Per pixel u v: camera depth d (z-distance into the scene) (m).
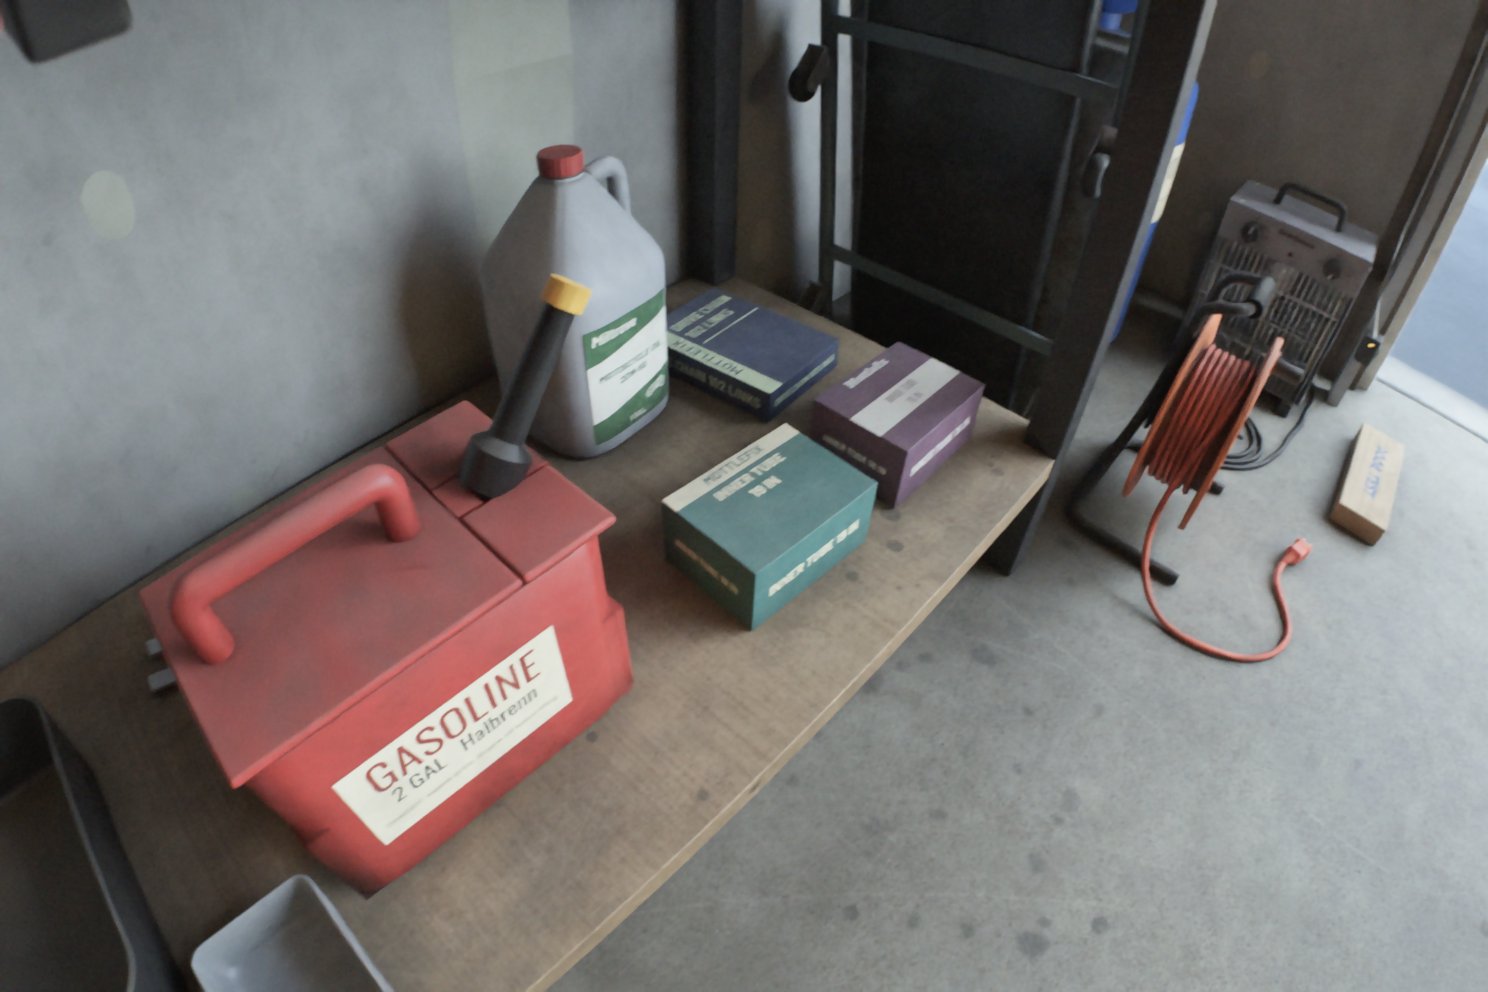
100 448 0.575
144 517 0.639
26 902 0.414
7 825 0.454
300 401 0.722
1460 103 0.901
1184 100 0.539
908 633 0.666
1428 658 0.836
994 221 0.915
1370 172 1.080
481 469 0.459
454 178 0.728
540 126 0.770
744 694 0.596
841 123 1.154
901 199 0.996
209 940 0.390
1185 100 0.541
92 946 0.403
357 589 0.412
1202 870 0.663
